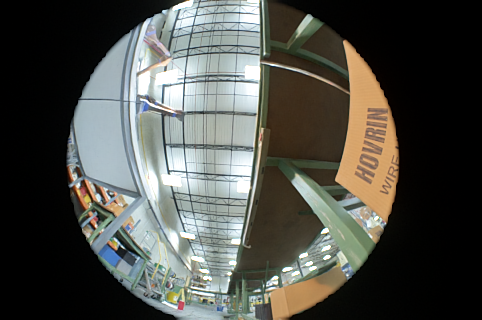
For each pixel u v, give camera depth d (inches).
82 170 20.08
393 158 2.52
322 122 19.56
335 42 10.88
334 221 6.43
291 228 31.52
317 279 11.14
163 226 213.75
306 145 21.65
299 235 33.54
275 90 18.12
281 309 8.50
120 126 15.56
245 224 29.72
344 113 18.08
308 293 8.97
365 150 5.14
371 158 4.54
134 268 80.99
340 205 7.41
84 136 15.97
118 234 45.26
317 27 5.56
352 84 5.07
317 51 13.39
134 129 16.73
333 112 18.43
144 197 20.57
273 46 13.59
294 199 26.82
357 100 5.10
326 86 16.47
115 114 14.58
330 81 15.88
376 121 3.70
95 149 17.49
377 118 3.55
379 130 3.57
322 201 8.61
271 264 44.46
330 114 18.69
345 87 15.58
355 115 5.75
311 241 36.35
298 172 15.06
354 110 5.73
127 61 9.81
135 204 17.37
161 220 209.47
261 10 10.25
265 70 16.09
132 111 15.24
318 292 8.29
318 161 22.04
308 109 18.90
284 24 11.58
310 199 10.64
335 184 25.15
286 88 17.79
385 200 2.85
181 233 280.46
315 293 8.37
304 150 22.07
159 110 25.81
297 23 10.82
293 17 10.10
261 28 12.75
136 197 20.11
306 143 21.49
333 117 18.84
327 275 10.99
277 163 21.67
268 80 16.80
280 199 26.79
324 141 21.04
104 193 67.75
